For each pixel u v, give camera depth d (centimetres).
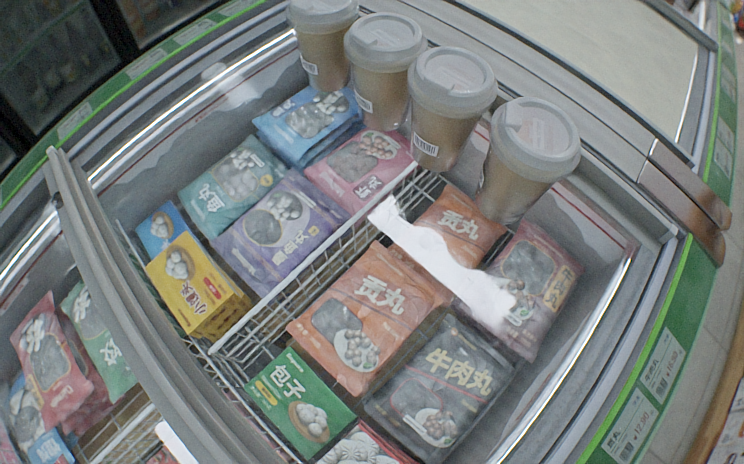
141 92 53.5
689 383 102.6
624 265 47.4
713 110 53.4
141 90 53.7
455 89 35.0
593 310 45.3
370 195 68.3
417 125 41.0
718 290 119.8
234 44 59.5
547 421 33.3
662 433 95.0
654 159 45.5
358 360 51.7
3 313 45.3
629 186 43.0
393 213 73.8
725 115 53.9
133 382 45.6
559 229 62.2
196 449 29.3
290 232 61.1
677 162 45.6
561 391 34.6
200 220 66.6
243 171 71.0
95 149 49.2
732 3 118.6
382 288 56.8
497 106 51.6
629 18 70.9
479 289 56.9
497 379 52.7
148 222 67.1
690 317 35.7
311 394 50.3
